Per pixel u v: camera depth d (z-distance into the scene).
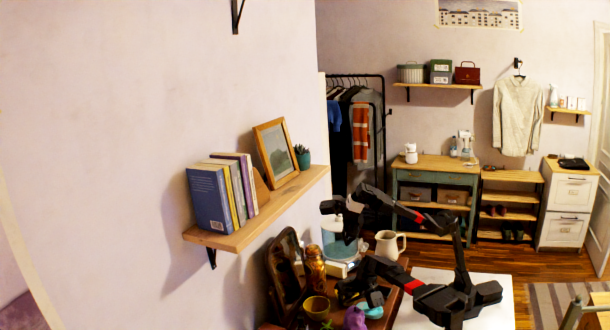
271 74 1.215
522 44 2.783
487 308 1.232
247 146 1.111
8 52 0.320
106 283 0.574
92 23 0.499
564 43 2.629
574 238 2.743
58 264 0.456
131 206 0.661
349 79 3.433
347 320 1.103
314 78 1.573
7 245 0.340
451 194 3.105
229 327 1.020
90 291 0.527
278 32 1.227
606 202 2.455
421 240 3.366
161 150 0.749
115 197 0.615
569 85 2.738
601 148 2.678
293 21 1.327
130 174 0.657
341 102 2.867
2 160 0.338
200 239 0.802
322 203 1.075
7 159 0.350
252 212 0.911
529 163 3.107
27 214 0.393
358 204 1.025
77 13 0.455
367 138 2.932
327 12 3.272
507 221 3.297
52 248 0.446
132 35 0.612
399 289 1.404
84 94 0.515
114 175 0.612
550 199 2.722
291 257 1.265
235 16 0.959
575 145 2.885
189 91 0.826
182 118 0.812
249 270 1.147
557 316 2.058
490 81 3.000
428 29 3.031
